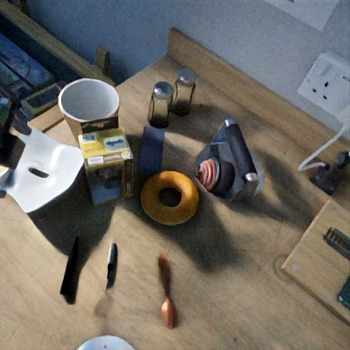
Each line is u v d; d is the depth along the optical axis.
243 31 0.627
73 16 0.996
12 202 0.547
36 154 0.589
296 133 0.671
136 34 0.847
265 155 0.662
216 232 0.561
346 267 0.536
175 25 0.736
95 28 0.956
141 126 0.665
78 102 0.591
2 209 0.539
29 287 0.481
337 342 0.490
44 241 0.519
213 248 0.545
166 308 0.480
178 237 0.548
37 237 0.521
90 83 0.571
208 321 0.485
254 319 0.494
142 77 0.740
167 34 0.771
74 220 0.543
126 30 0.865
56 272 0.496
